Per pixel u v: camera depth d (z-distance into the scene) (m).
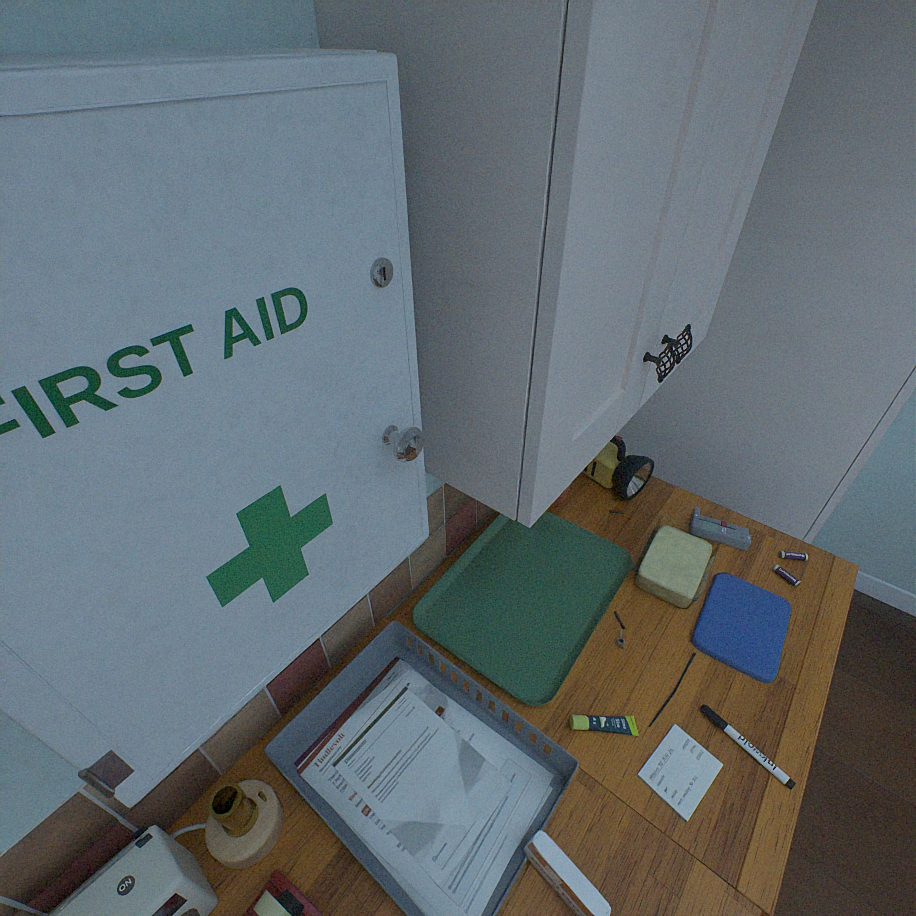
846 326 1.032
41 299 0.229
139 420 0.285
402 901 0.616
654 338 0.676
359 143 0.324
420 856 0.647
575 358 0.488
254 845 0.630
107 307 0.250
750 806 0.692
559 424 0.526
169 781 0.637
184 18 0.351
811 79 0.884
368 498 0.484
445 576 0.968
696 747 0.743
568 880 0.581
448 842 0.658
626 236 0.487
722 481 1.384
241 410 0.334
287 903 0.576
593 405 0.614
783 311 1.088
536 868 0.633
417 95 0.395
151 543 0.321
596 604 0.933
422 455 0.528
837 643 0.873
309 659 0.774
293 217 0.308
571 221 0.376
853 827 1.445
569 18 0.307
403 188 0.366
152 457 0.299
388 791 0.702
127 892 0.522
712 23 0.433
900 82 0.822
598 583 0.968
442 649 0.869
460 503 0.966
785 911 1.310
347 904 0.617
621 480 1.088
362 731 0.763
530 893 0.624
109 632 0.323
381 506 0.507
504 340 0.465
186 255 0.269
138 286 0.257
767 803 0.694
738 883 0.631
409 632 0.823
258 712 0.726
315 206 0.317
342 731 0.763
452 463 0.614
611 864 0.645
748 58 0.531
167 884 0.528
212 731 0.441
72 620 0.301
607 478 1.138
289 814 0.688
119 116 0.225
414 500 0.552
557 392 0.487
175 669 0.379
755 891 0.624
